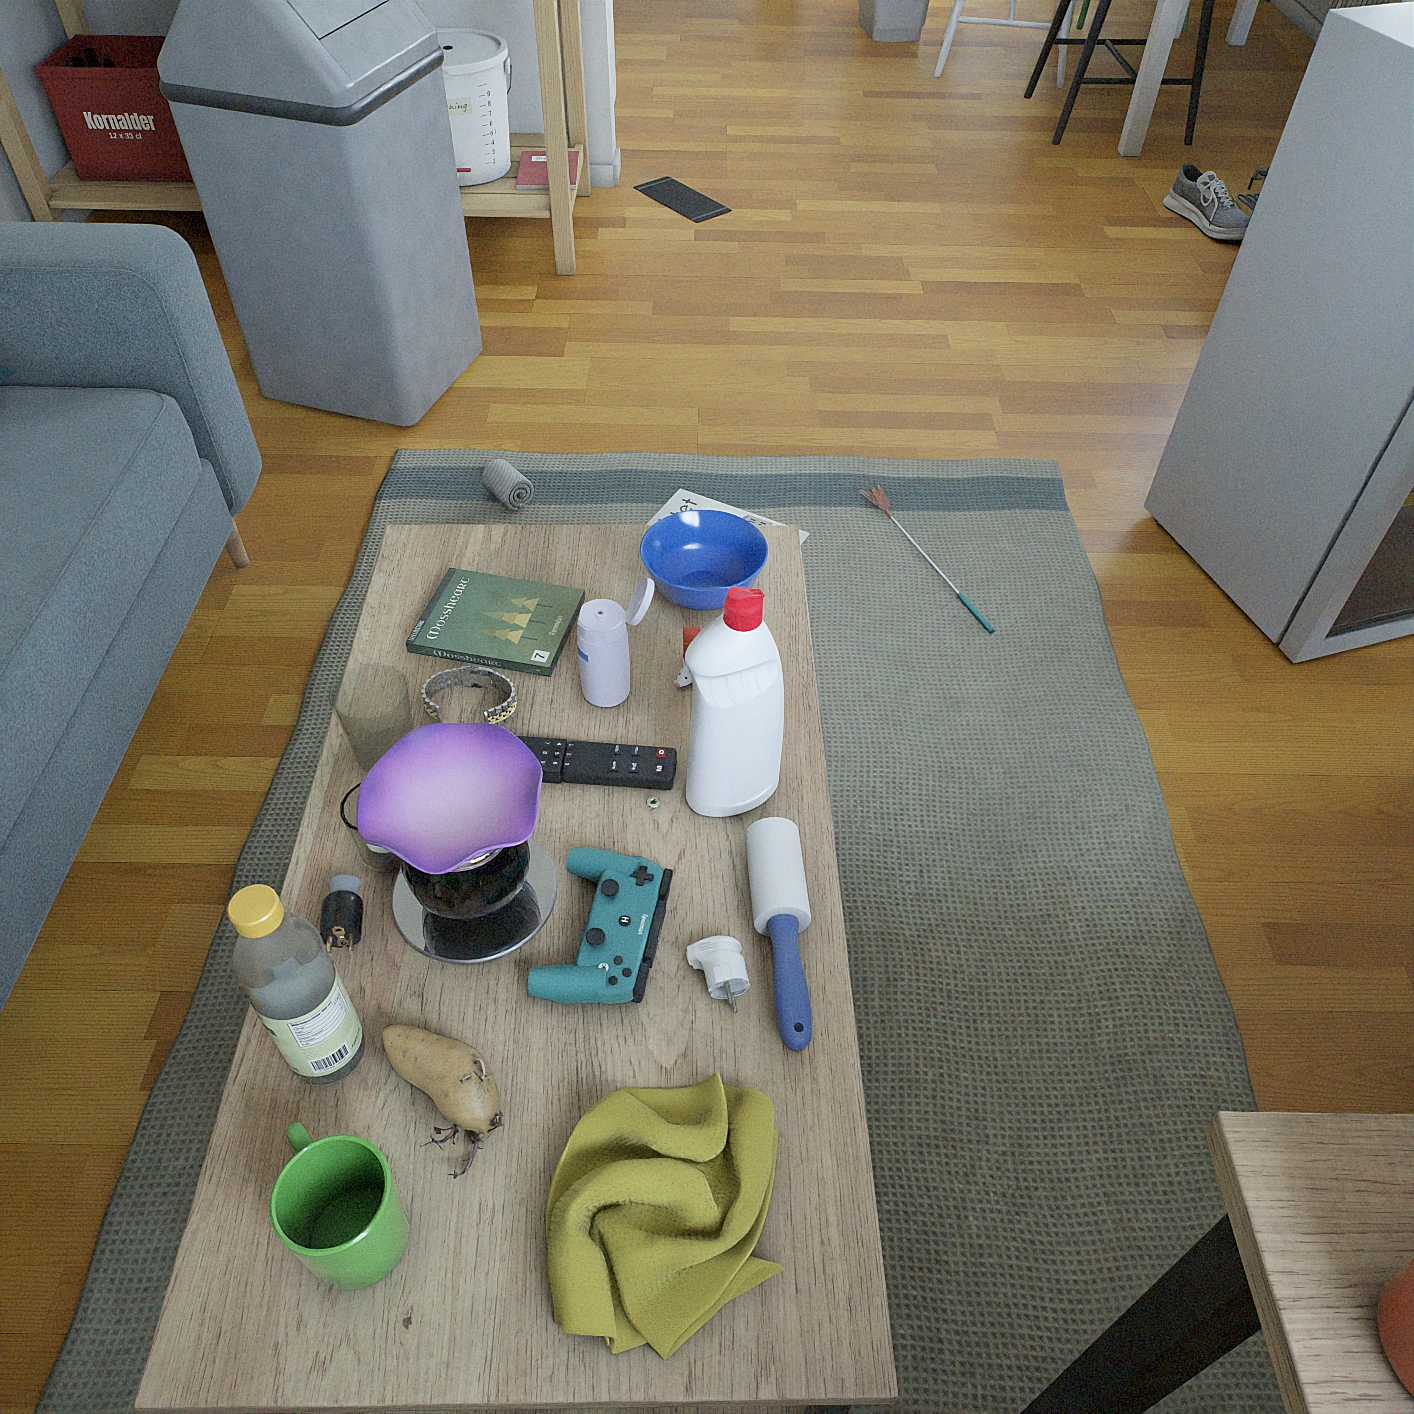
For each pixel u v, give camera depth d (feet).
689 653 3.185
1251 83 12.455
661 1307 2.617
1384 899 5.141
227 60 6.073
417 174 6.867
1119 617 6.424
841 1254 2.757
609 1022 3.167
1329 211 5.256
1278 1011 4.750
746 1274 2.656
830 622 6.339
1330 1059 4.606
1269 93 12.250
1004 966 4.861
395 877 3.489
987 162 10.851
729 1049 3.117
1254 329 5.858
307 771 5.532
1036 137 11.298
